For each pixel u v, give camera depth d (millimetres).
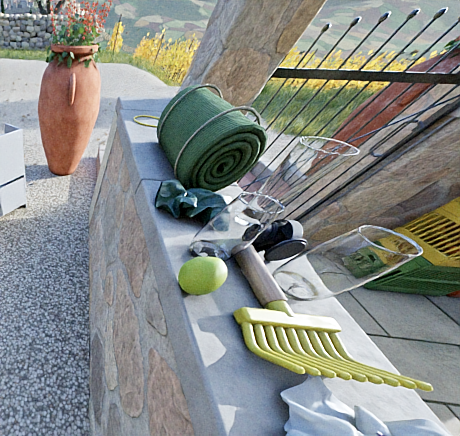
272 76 866
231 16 737
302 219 1384
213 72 827
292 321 283
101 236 1079
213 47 825
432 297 1268
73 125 1647
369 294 1278
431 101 942
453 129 880
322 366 236
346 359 267
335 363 247
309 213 1350
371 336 1110
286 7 685
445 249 1109
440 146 924
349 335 298
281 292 305
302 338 281
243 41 753
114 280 773
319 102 3698
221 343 289
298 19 700
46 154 1992
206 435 249
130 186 724
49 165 2090
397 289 1266
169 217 464
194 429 269
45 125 1726
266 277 323
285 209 1503
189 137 493
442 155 950
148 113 927
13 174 1456
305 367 227
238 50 772
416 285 1220
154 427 387
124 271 673
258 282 328
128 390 514
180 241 416
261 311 292
